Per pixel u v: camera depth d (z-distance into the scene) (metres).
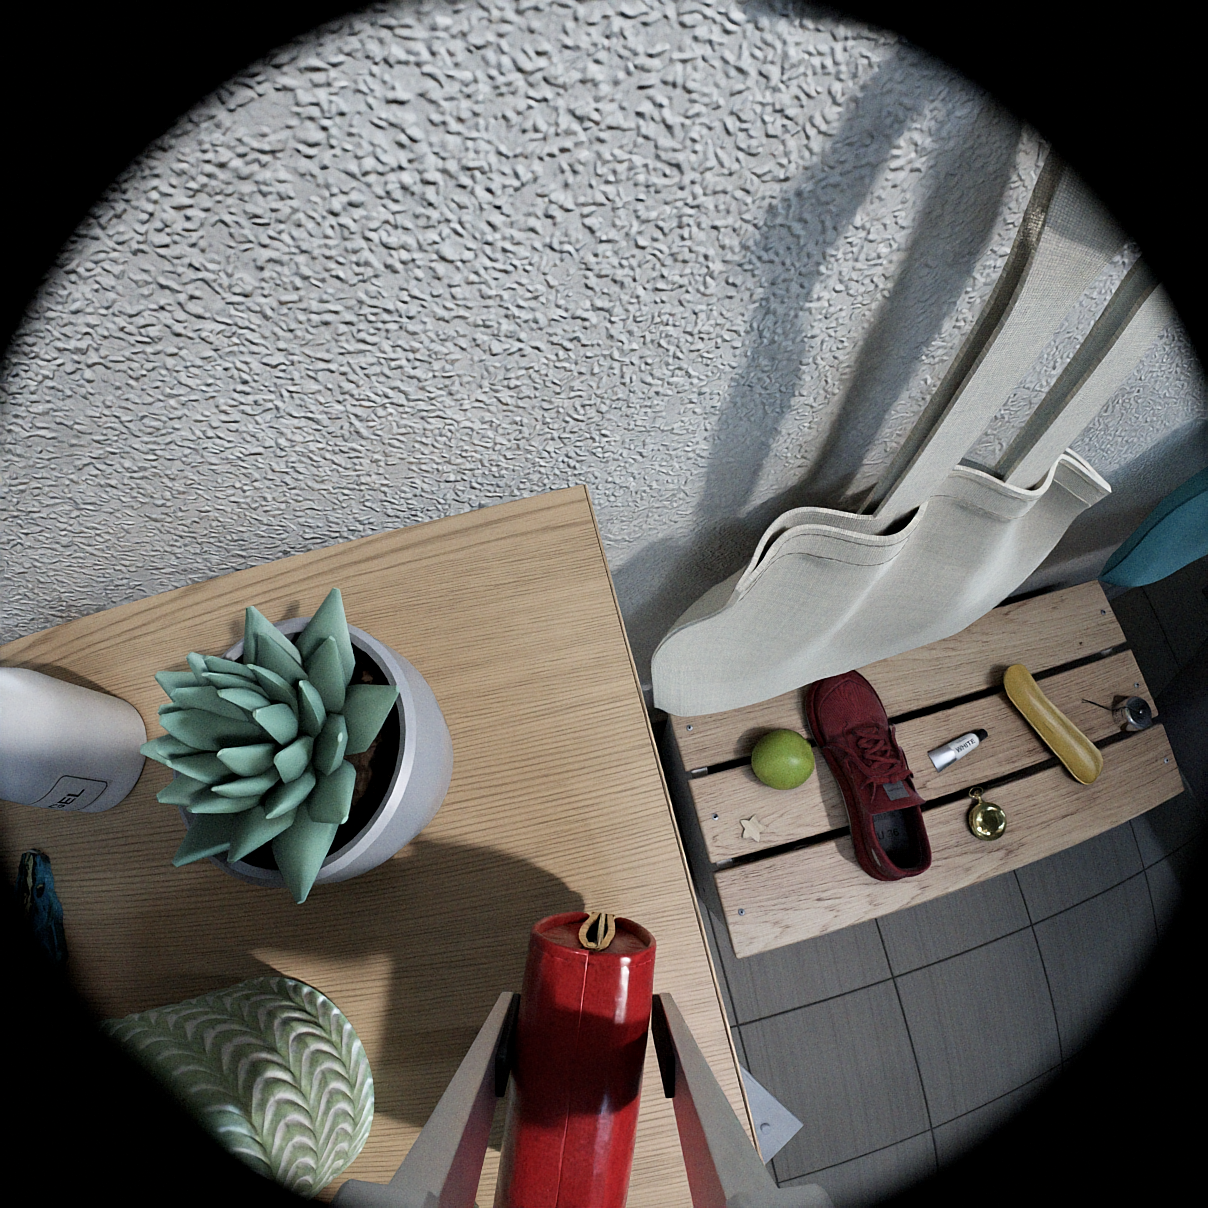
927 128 0.147
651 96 0.130
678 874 0.201
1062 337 0.256
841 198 0.169
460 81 0.118
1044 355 0.268
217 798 0.139
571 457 0.266
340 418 0.210
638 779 0.214
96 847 0.215
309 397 0.196
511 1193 0.108
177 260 0.137
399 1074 0.183
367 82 0.112
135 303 0.143
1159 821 1.010
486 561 0.250
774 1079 0.924
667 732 0.909
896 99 0.138
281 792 0.142
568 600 0.241
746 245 0.180
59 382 0.156
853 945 0.994
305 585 0.252
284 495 0.241
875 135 0.149
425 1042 0.186
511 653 0.234
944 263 0.201
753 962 0.998
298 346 0.176
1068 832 0.633
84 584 0.257
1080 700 0.687
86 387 0.162
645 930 0.152
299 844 0.147
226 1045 0.137
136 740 0.222
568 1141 0.110
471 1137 0.087
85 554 0.237
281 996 0.178
